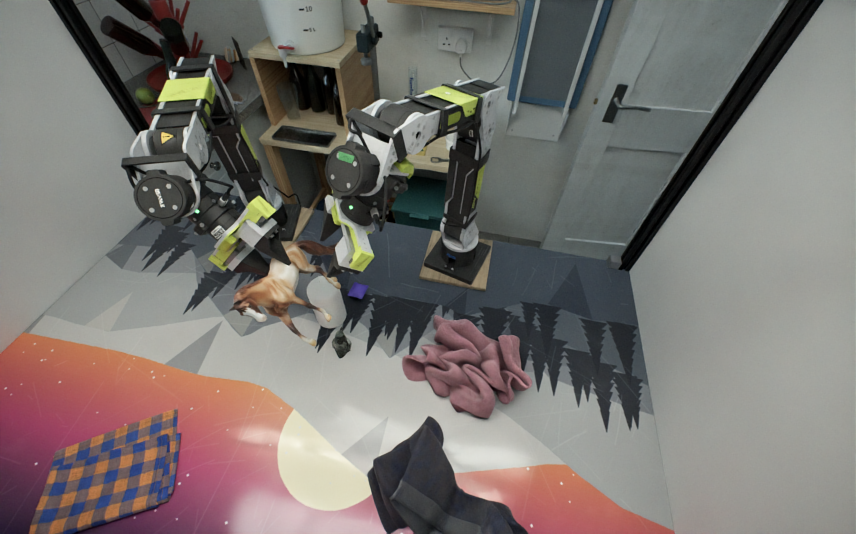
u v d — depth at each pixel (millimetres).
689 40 1246
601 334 882
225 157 816
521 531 565
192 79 636
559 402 773
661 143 1524
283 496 650
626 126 1484
